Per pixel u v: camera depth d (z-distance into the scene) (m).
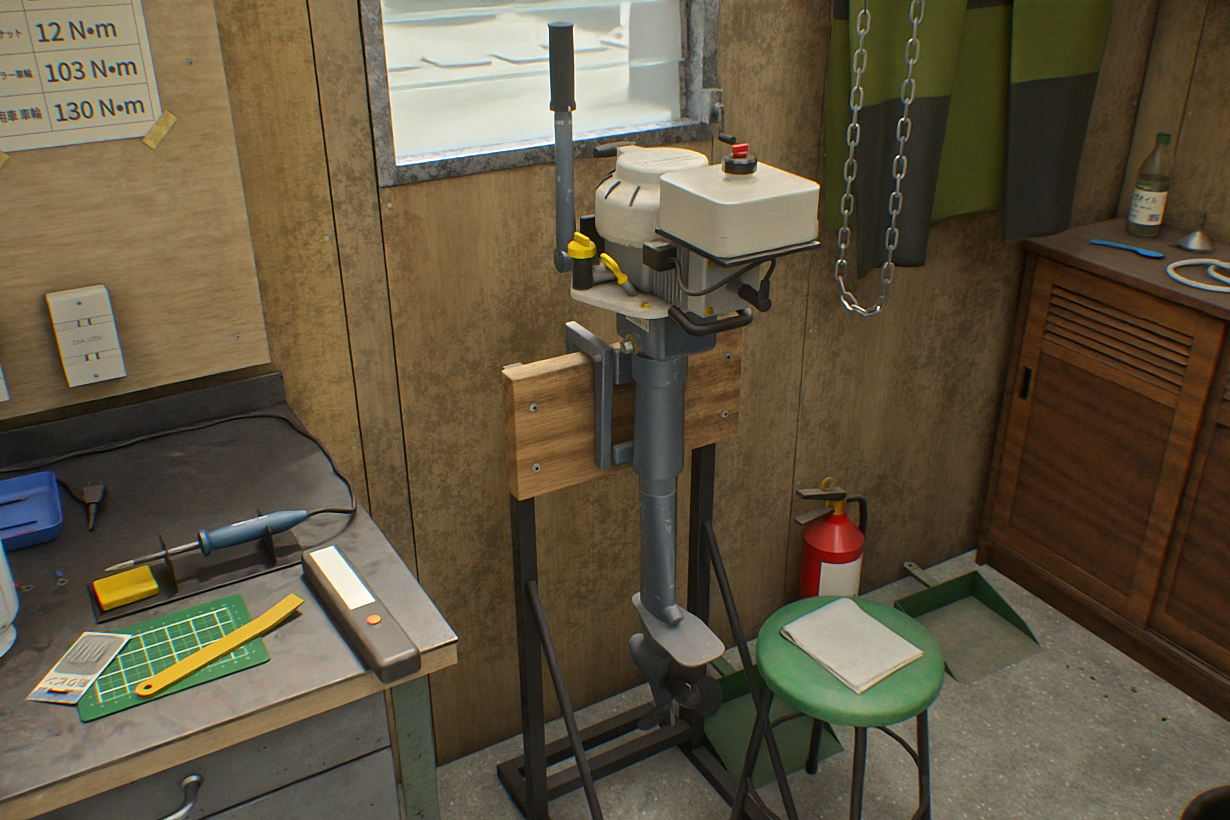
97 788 1.021
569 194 1.484
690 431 1.762
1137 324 2.209
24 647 1.159
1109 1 2.035
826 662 1.732
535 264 1.819
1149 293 2.154
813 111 1.992
